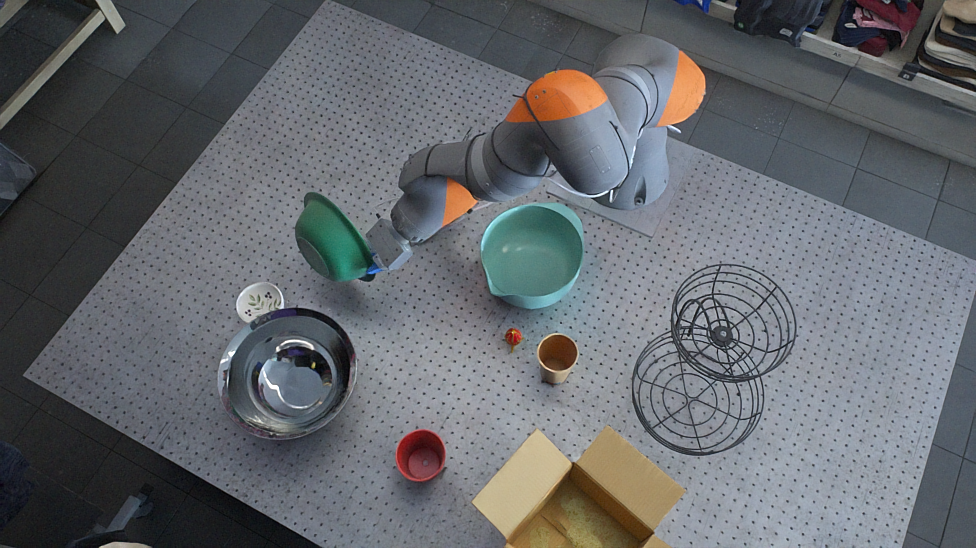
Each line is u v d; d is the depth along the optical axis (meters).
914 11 2.579
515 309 1.876
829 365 1.809
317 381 1.804
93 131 3.017
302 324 1.777
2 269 2.768
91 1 3.079
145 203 2.878
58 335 1.860
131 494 2.432
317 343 1.807
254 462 1.727
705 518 1.667
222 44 3.194
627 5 3.042
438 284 1.906
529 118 1.346
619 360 1.819
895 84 2.760
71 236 2.822
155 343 1.849
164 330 1.862
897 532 1.651
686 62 1.627
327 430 1.763
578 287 1.899
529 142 1.382
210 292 1.903
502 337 1.846
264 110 2.133
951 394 2.541
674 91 1.571
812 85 2.940
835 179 2.892
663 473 1.526
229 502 2.418
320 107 2.136
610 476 1.549
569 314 1.869
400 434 1.750
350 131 2.101
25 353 2.633
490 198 1.508
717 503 1.680
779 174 2.904
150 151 2.978
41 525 2.262
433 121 2.112
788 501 1.682
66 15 3.269
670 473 1.708
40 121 3.039
